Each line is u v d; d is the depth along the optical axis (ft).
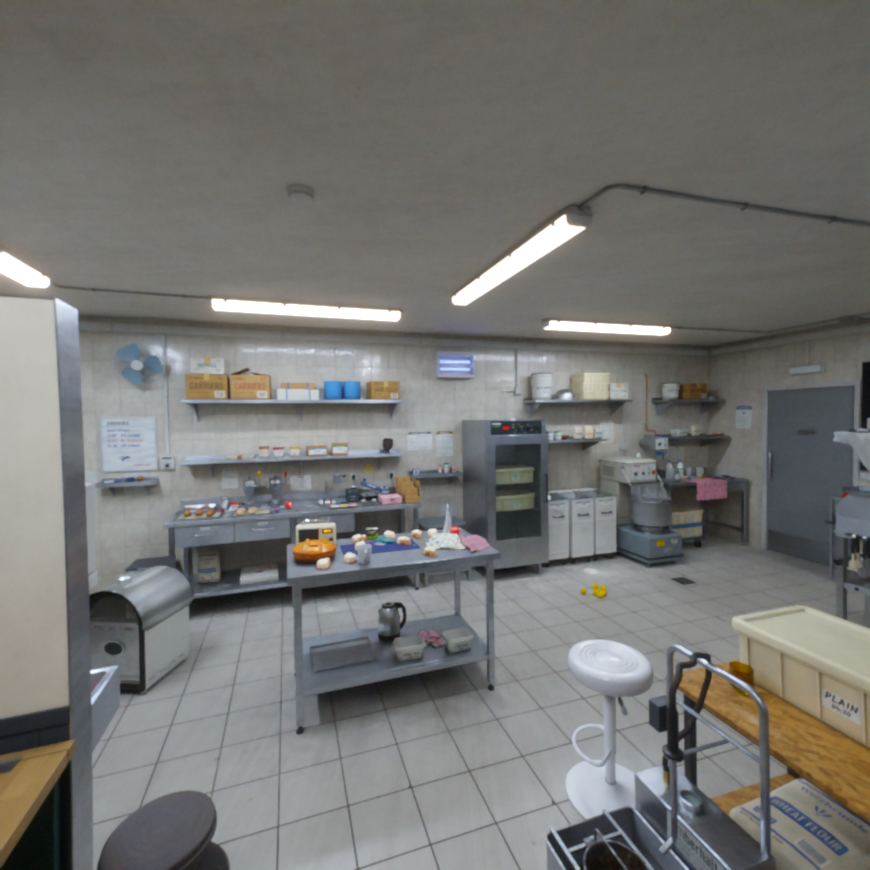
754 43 4.053
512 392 18.507
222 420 15.149
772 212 7.246
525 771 7.476
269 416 15.604
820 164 6.023
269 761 7.780
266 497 15.580
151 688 9.962
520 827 6.489
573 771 7.410
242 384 14.474
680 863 4.859
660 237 8.282
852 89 4.672
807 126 5.226
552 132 5.183
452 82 4.400
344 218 7.284
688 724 5.407
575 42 3.974
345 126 5.026
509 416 18.498
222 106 4.711
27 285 10.813
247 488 14.748
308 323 15.165
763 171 6.141
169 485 14.724
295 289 11.201
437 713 8.920
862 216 7.655
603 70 4.294
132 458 14.350
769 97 4.732
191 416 14.859
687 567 17.230
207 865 4.309
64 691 4.055
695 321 15.817
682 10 3.705
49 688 4.021
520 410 18.648
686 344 20.976
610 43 3.995
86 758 4.359
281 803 6.947
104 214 7.133
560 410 19.247
